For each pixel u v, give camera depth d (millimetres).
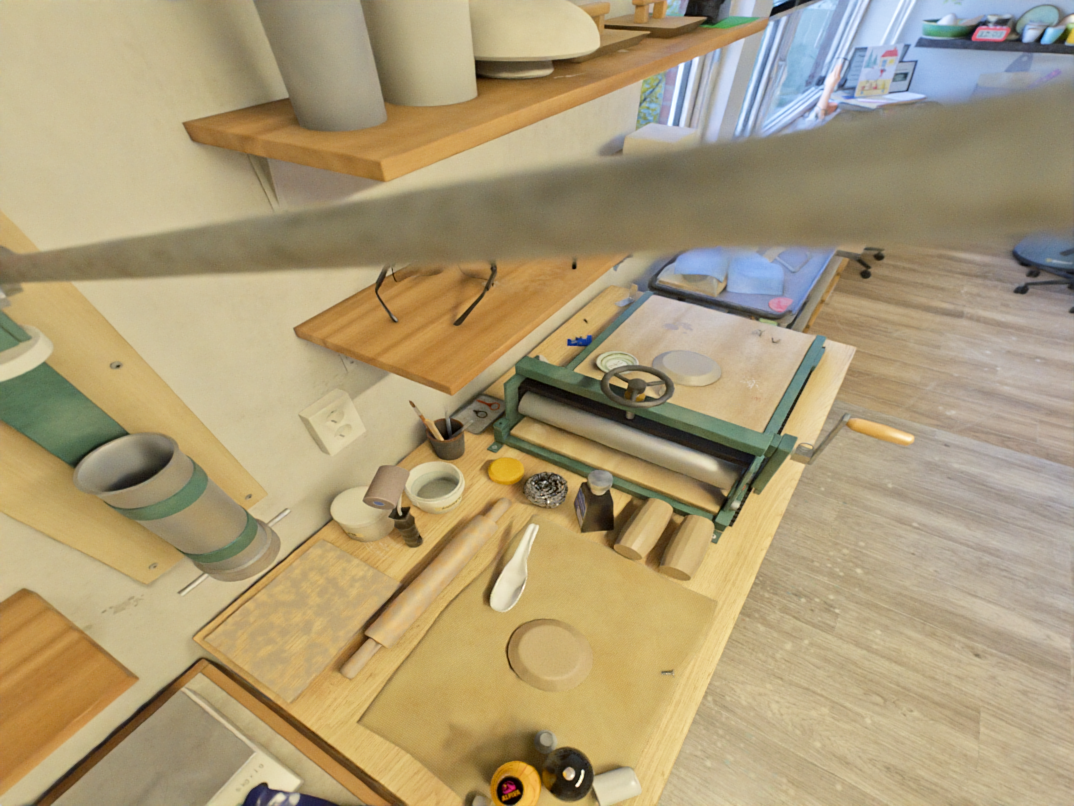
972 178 52
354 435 953
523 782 573
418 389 1100
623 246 78
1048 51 2850
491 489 1088
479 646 851
